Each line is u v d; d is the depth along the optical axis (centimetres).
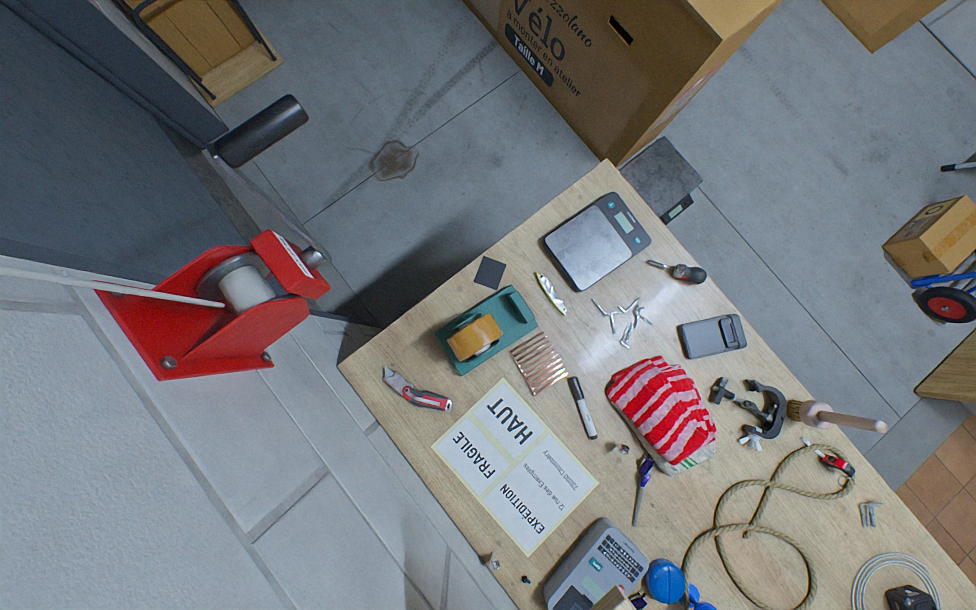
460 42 194.7
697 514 83.3
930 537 85.0
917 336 185.6
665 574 78.7
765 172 193.2
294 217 178.9
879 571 83.6
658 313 88.8
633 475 83.8
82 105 103.3
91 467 26.2
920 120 201.3
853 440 177.5
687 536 82.6
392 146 185.7
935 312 182.8
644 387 81.6
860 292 187.2
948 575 84.1
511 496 81.8
